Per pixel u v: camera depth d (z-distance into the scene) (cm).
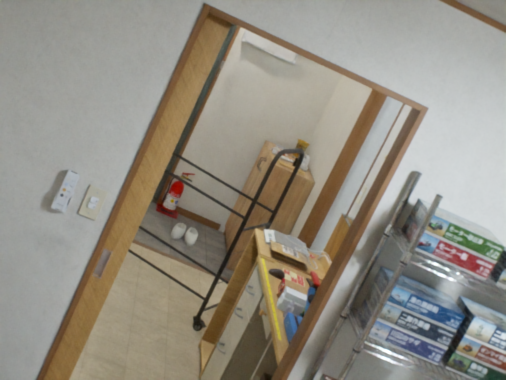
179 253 639.6
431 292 342.0
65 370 371.3
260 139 778.8
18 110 327.8
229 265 718.4
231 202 792.9
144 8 320.5
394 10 326.3
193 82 341.5
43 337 353.1
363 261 352.7
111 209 340.4
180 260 688.9
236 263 718.3
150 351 529.2
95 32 321.8
